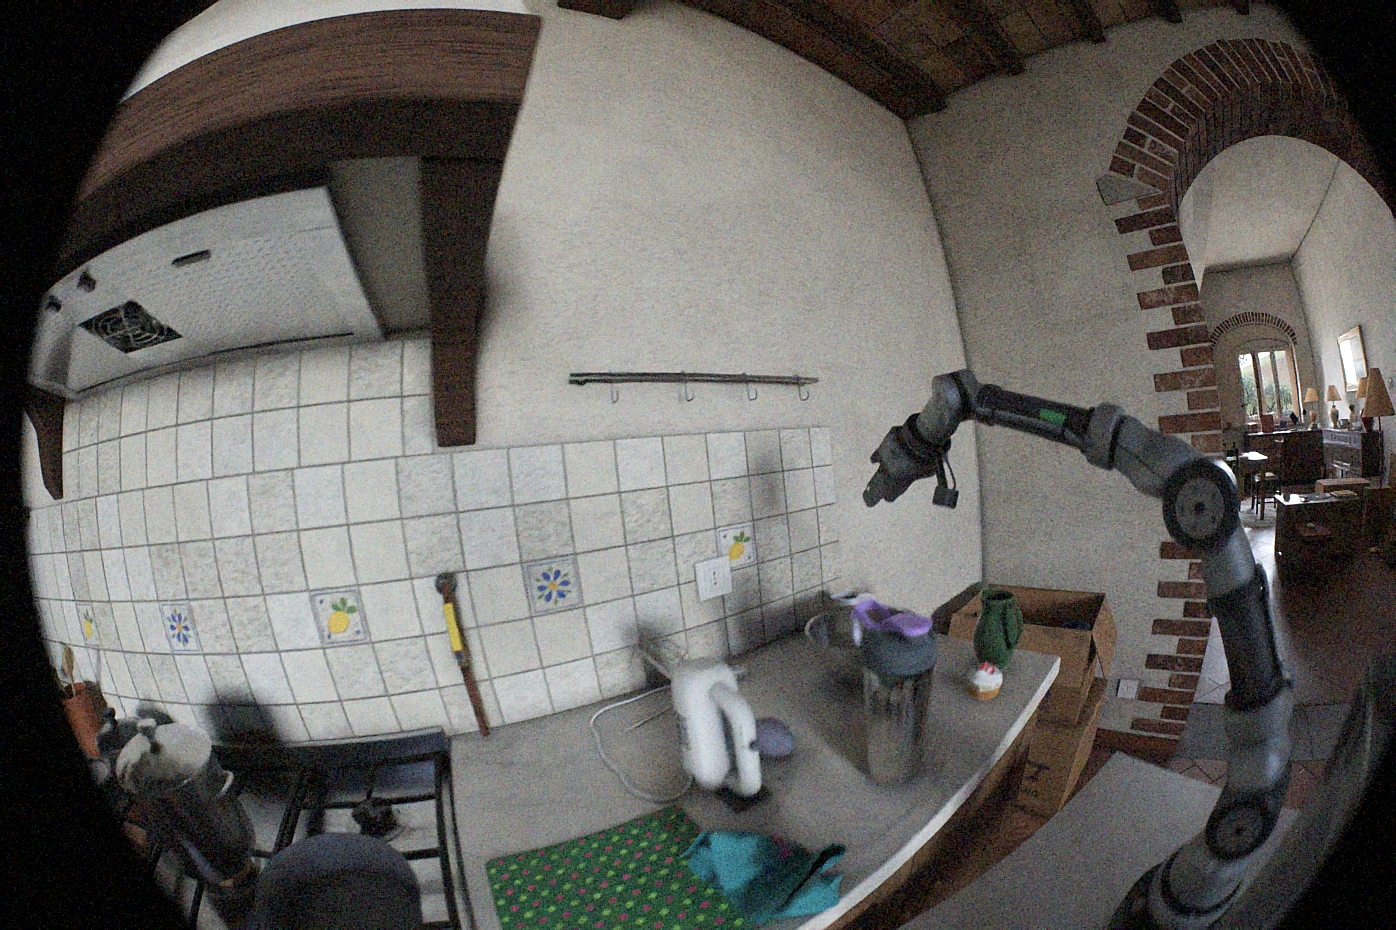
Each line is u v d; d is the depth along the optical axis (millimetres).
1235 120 459
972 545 1645
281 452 459
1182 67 480
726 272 998
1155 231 901
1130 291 1053
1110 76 784
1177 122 641
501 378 708
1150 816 276
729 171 1021
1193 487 210
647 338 876
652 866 351
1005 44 964
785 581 1040
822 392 1157
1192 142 664
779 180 1124
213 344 318
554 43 723
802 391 1115
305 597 469
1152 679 1013
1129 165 895
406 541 591
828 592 1124
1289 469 3014
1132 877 199
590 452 790
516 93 212
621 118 842
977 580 1676
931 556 1446
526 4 656
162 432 281
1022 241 1373
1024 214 1334
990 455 1645
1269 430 3422
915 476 573
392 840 329
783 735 554
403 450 598
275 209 188
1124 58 684
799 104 1219
